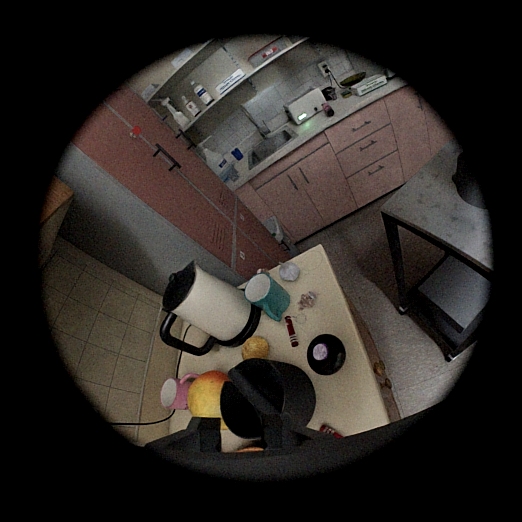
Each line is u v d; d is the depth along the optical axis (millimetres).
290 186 1399
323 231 1827
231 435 370
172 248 554
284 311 486
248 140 1630
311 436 62
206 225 659
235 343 495
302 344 412
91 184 380
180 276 445
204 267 626
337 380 328
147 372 521
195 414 339
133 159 479
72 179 360
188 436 64
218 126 1524
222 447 361
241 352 465
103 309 507
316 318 428
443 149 462
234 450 343
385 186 1440
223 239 707
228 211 871
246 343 460
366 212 1639
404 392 818
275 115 1500
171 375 579
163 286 680
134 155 489
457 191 376
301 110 1218
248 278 734
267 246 1093
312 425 303
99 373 410
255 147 1569
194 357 585
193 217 614
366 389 291
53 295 394
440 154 462
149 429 424
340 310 405
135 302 612
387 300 1151
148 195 478
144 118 611
